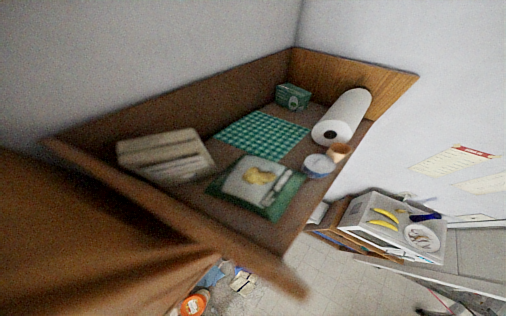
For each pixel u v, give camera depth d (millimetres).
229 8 298
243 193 310
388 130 635
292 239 318
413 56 423
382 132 655
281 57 497
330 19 438
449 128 528
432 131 561
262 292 794
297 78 590
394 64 455
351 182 1082
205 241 150
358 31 432
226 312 741
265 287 807
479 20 332
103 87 233
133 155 251
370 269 1647
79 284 94
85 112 235
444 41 377
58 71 193
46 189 143
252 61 430
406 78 441
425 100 493
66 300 83
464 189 702
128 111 266
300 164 438
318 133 451
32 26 162
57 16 169
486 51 361
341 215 1122
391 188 936
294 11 433
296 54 521
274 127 525
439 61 409
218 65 357
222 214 339
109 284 107
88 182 246
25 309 70
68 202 142
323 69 522
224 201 357
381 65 471
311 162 394
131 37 222
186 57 295
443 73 424
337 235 1351
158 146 264
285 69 559
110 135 268
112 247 110
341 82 530
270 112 578
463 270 806
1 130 188
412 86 479
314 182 405
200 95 355
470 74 403
